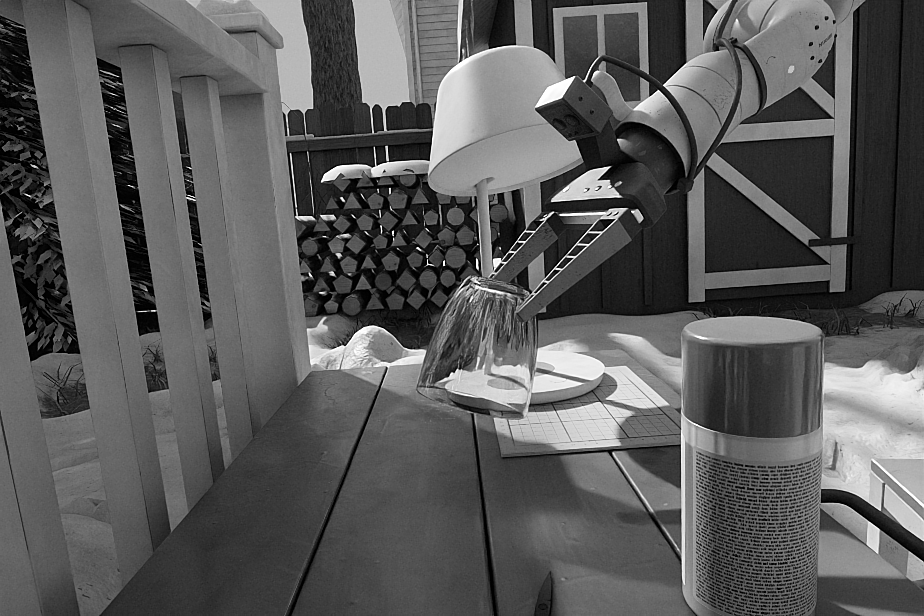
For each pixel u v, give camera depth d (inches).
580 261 16.26
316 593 13.06
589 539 14.43
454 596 12.64
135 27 19.20
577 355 29.12
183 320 22.56
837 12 20.55
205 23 22.15
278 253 31.68
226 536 15.75
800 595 10.47
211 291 27.33
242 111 30.49
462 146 22.55
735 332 10.52
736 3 20.42
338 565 14.08
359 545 14.88
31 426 13.81
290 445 21.94
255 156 30.86
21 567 13.48
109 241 17.57
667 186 18.55
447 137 23.41
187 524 16.53
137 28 19.31
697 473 10.88
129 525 18.61
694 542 11.19
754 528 10.27
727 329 10.80
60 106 16.56
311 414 25.32
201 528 16.26
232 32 29.98
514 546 14.36
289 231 33.42
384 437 22.09
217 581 13.75
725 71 18.55
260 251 31.65
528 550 14.15
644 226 16.81
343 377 30.91
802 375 9.80
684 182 18.37
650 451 19.21
